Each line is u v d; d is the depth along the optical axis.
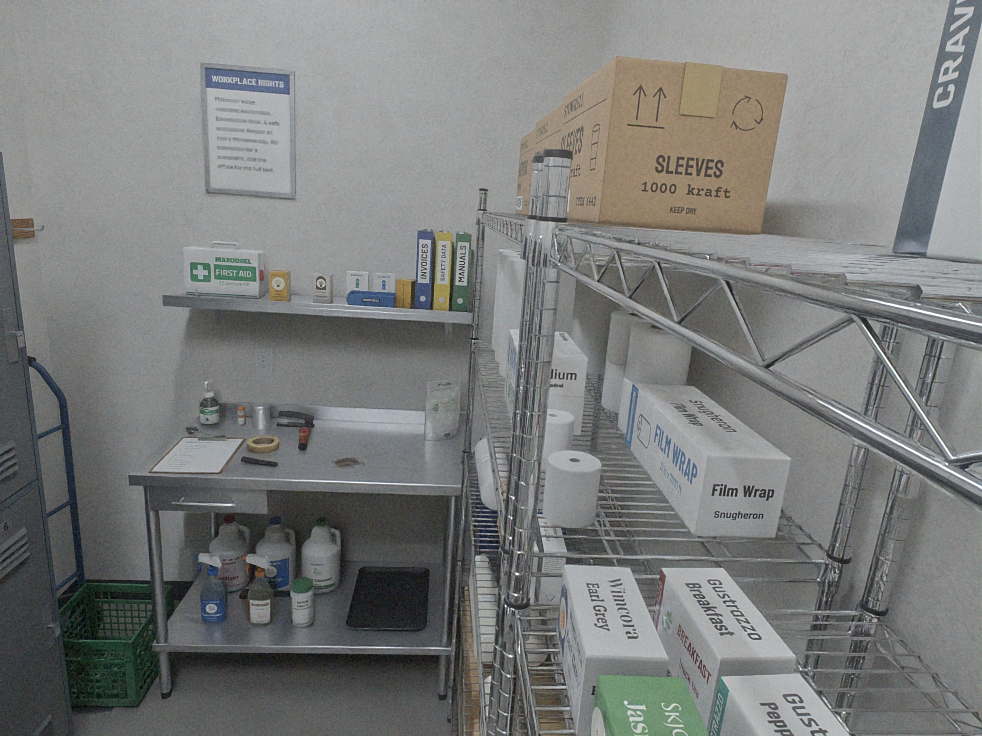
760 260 0.191
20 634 1.672
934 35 0.698
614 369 1.251
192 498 2.031
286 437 2.366
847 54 0.853
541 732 0.499
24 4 2.139
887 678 0.720
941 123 0.310
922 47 0.715
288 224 2.386
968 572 0.619
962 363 0.638
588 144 0.854
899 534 0.659
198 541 2.701
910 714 0.683
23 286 2.272
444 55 2.271
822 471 0.861
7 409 1.578
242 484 2.009
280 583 2.477
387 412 2.586
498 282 1.695
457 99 2.313
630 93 0.760
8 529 1.603
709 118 0.777
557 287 0.569
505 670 0.672
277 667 2.419
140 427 2.552
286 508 2.690
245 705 2.229
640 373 1.102
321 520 2.493
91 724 2.106
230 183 2.328
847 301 0.139
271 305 2.187
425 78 2.287
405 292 2.262
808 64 0.946
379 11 2.220
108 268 2.383
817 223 0.902
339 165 2.344
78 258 2.366
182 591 2.758
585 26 2.279
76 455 2.564
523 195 1.574
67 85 2.212
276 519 2.475
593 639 0.495
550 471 0.786
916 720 0.675
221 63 2.228
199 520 2.676
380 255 2.440
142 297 2.419
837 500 0.826
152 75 2.223
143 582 2.733
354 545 2.758
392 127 2.322
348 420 2.583
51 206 2.312
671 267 0.578
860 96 0.821
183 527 2.679
